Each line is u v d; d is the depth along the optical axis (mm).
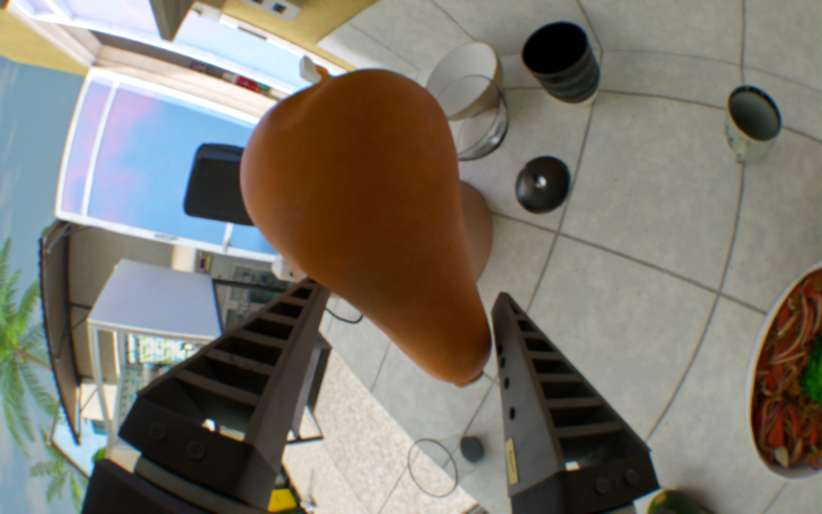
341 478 1788
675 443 173
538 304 329
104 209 1354
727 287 173
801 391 63
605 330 265
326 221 64
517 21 323
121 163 1356
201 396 58
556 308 312
